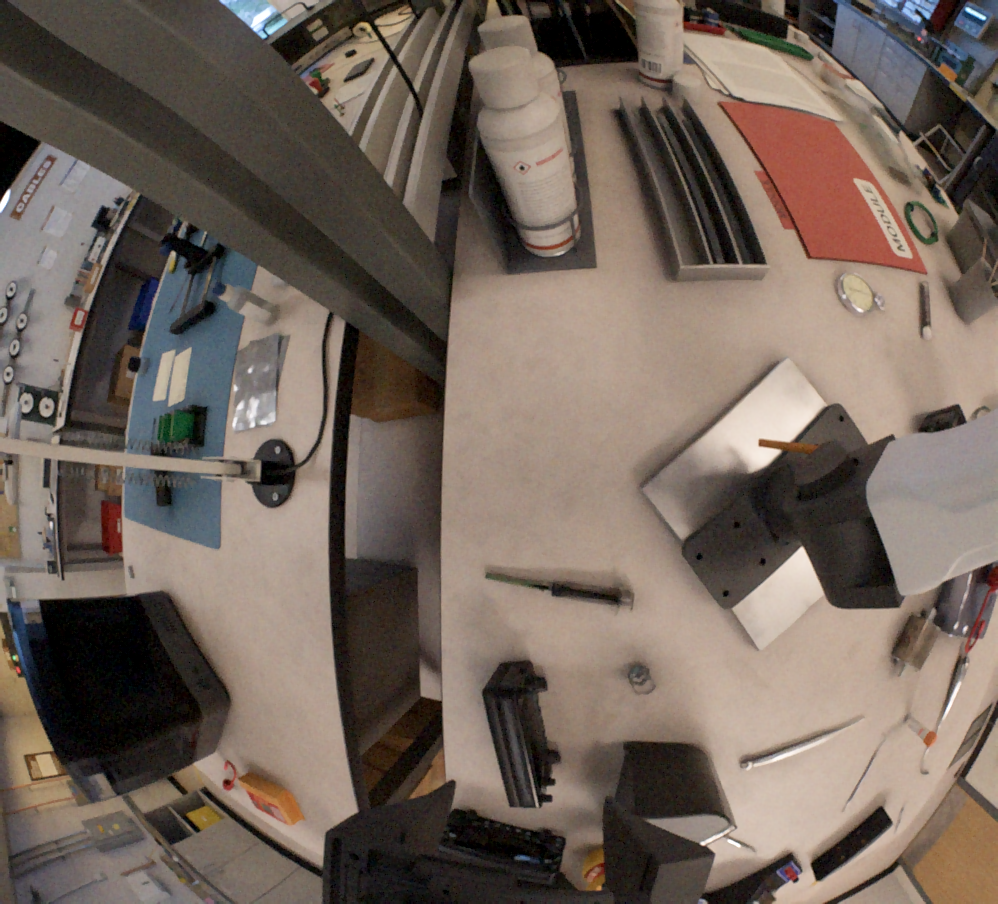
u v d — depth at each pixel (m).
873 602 0.110
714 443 0.270
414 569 0.909
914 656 0.167
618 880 0.072
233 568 0.426
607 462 0.307
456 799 0.307
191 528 0.463
